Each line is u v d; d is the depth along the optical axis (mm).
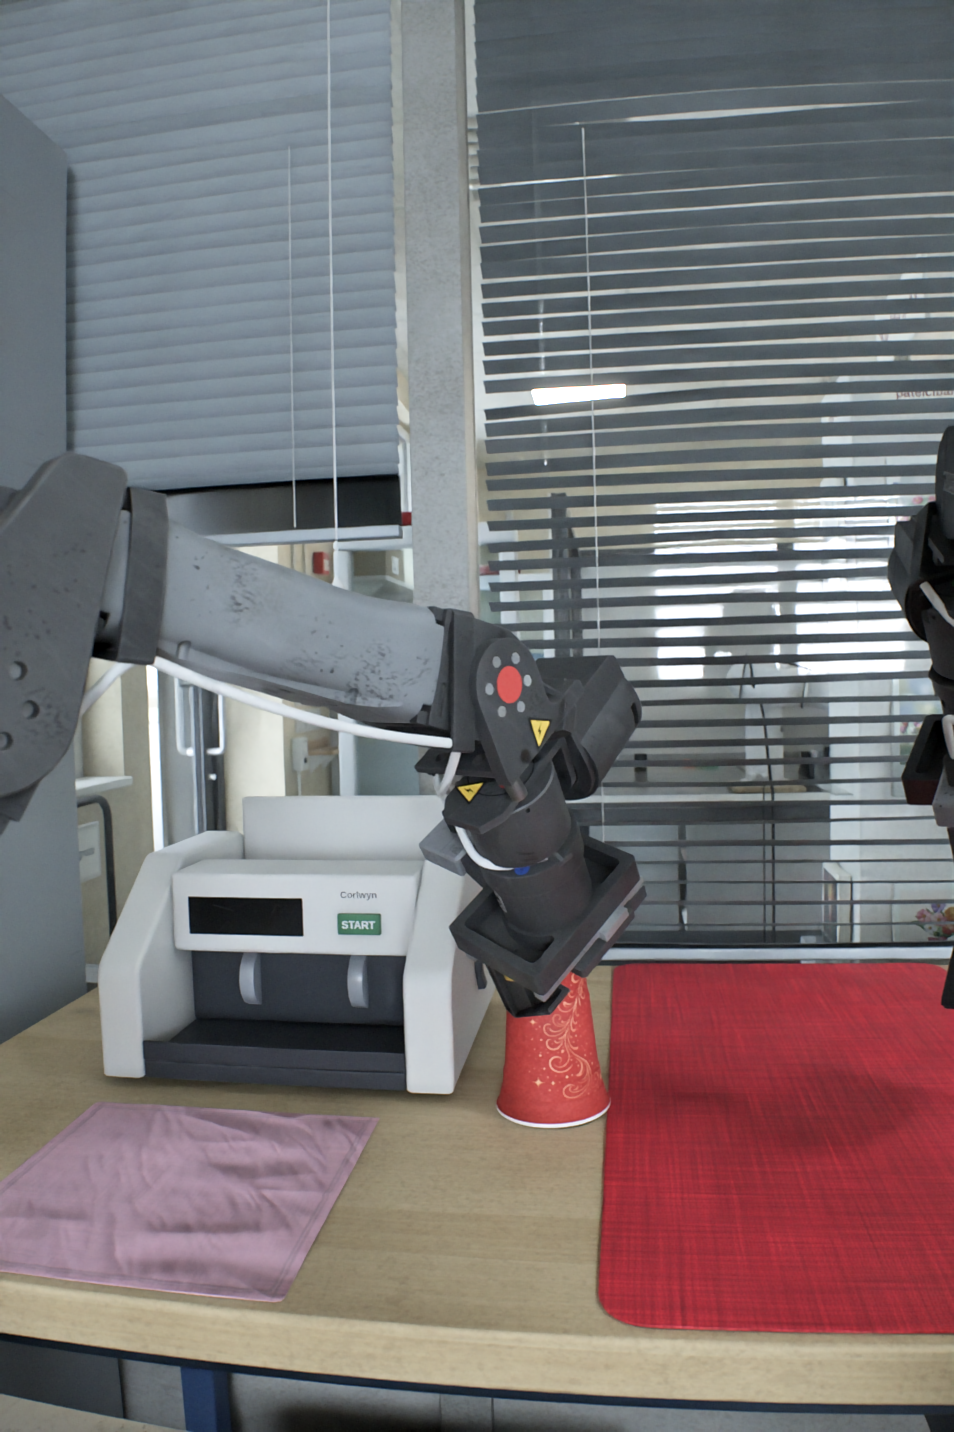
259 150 1098
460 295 1044
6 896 972
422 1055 700
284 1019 810
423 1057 700
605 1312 455
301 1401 1127
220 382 1108
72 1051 807
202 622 392
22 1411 441
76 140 1130
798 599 1037
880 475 1022
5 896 971
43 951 1033
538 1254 507
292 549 3804
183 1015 803
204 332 1111
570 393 6312
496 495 8588
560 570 2563
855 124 996
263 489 1110
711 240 1037
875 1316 437
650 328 5129
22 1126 664
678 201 1037
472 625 493
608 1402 482
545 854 547
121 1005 732
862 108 995
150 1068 731
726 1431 1055
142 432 1127
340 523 1100
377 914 760
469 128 3218
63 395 1092
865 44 1007
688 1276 478
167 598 380
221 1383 1069
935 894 1310
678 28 1026
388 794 4185
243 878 778
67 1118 678
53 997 1047
